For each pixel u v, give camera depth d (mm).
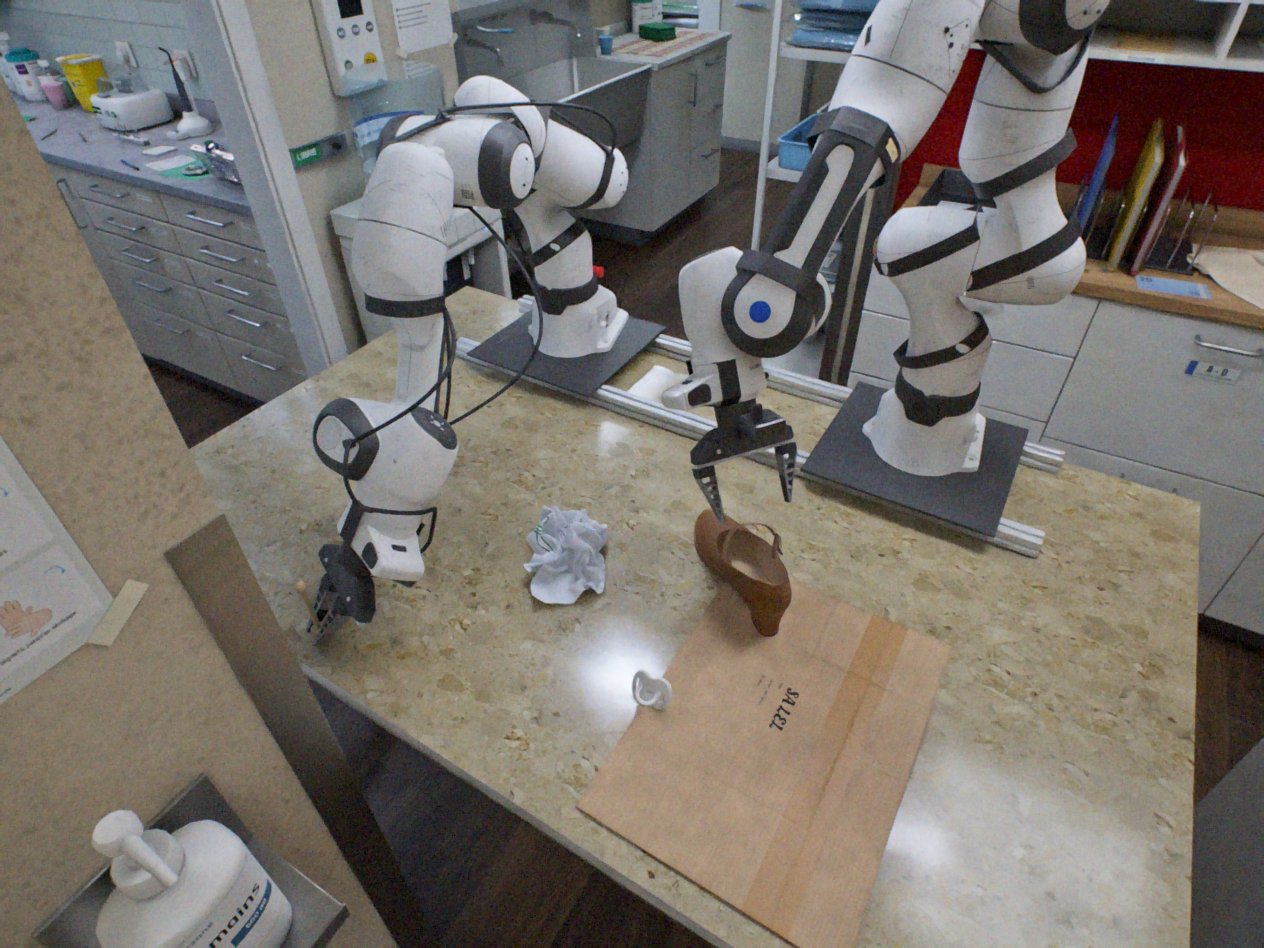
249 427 1342
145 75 2751
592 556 1042
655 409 1313
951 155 1986
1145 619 977
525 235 3521
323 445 894
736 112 5086
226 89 1612
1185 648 940
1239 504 1688
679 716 873
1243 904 962
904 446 1148
